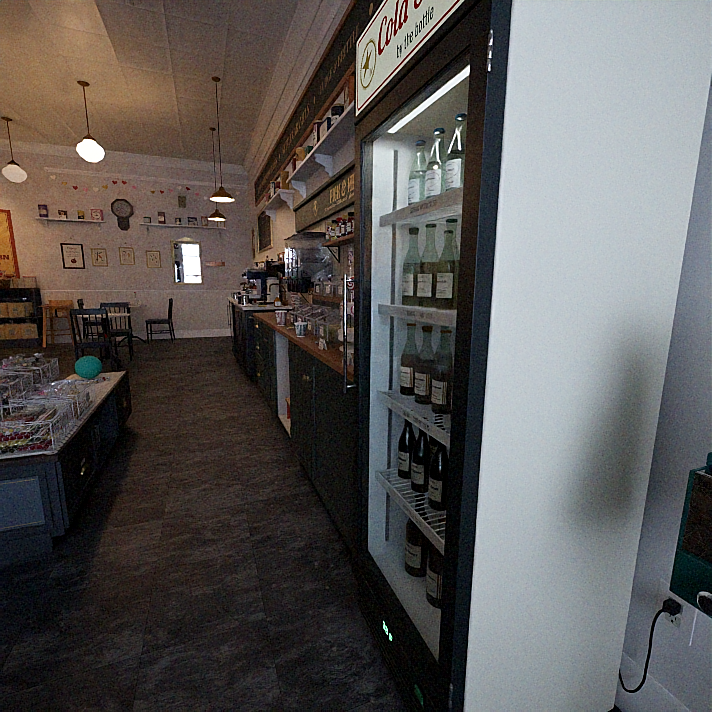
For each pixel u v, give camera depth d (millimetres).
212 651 1307
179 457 2747
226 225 8518
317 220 3524
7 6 3548
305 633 1376
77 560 1728
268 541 1863
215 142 6952
